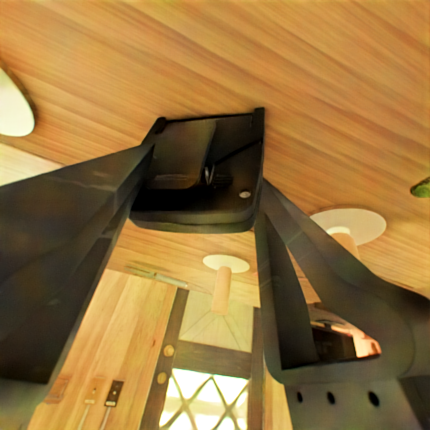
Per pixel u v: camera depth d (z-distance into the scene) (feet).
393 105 0.298
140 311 4.941
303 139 0.367
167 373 4.531
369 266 0.758
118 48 0.293
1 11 0.278
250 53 0.273
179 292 5.528
